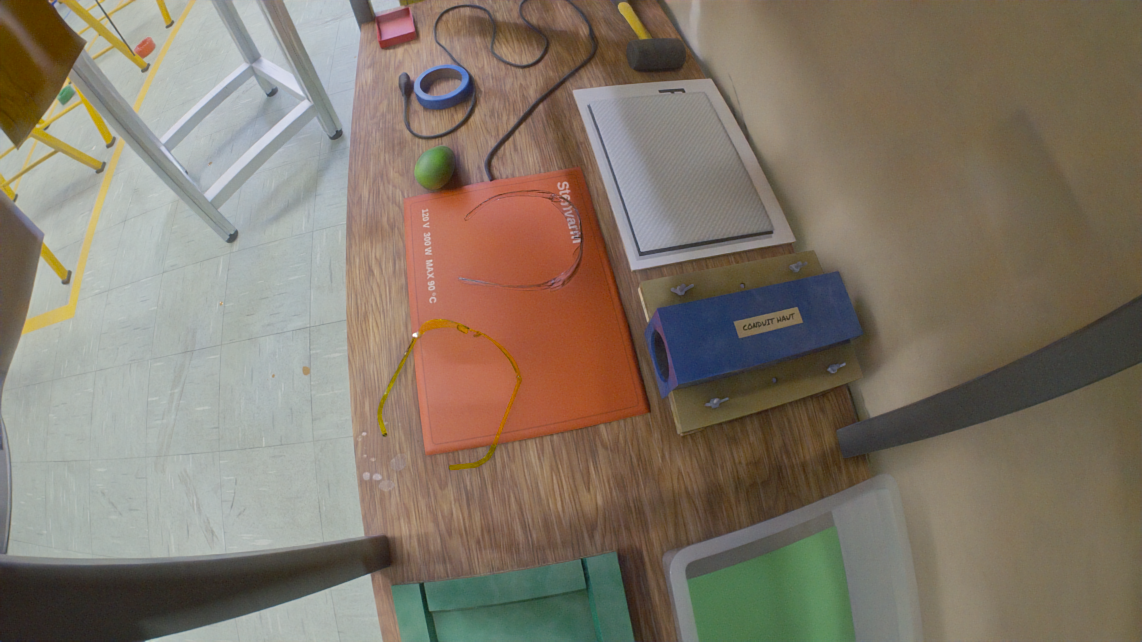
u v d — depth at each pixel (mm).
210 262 946
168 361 850
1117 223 170
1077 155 198
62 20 196
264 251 949
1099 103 161
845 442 514
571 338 598
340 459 773
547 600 464
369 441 553
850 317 500
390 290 634
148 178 1077
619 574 462
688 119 736
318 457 774
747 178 686
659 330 517
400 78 779
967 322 366
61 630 90
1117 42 123
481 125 748
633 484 526
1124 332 143
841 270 588
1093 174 186
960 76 305
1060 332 244
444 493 527
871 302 532
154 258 961
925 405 366
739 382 507
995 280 321
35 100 179
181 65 1304
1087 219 201
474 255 649
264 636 635
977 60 277
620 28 853
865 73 442
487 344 598
